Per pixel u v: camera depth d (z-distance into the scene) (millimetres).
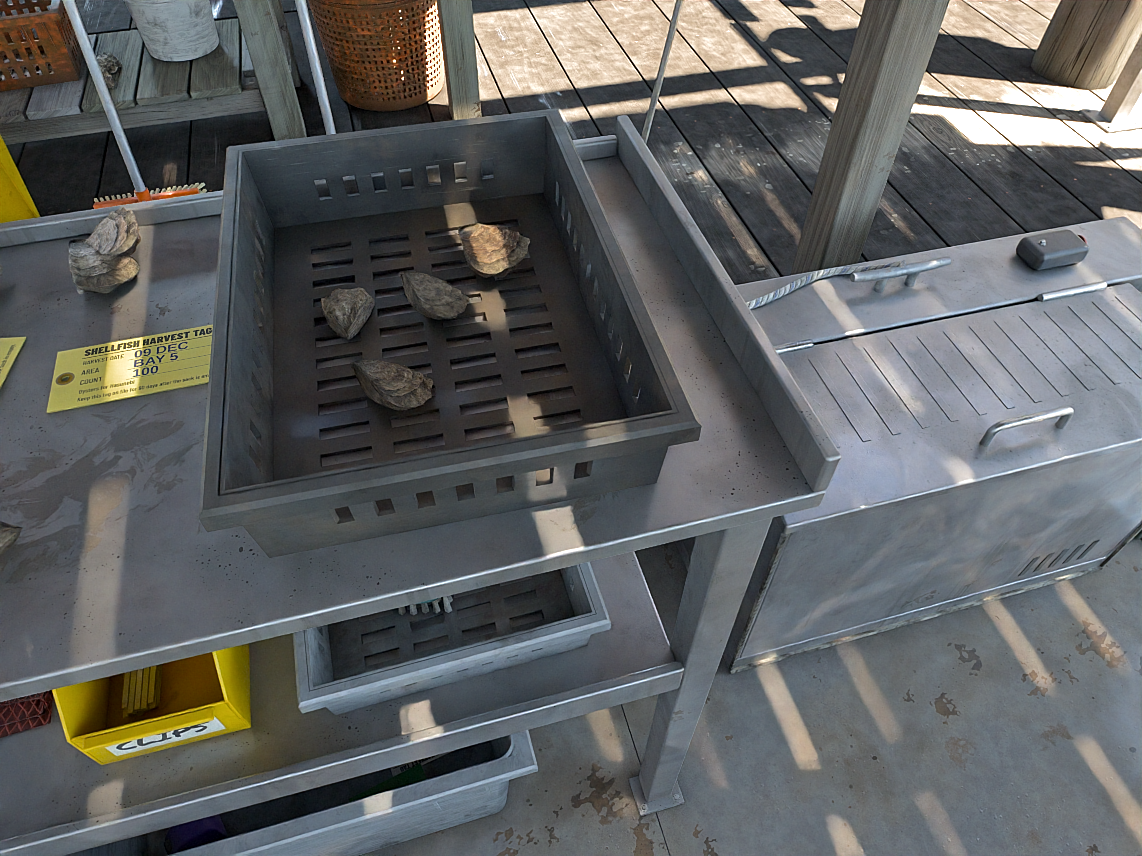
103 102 1869
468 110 2396
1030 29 2908
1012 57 2758
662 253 719
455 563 510
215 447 468
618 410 590
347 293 640
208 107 2205
